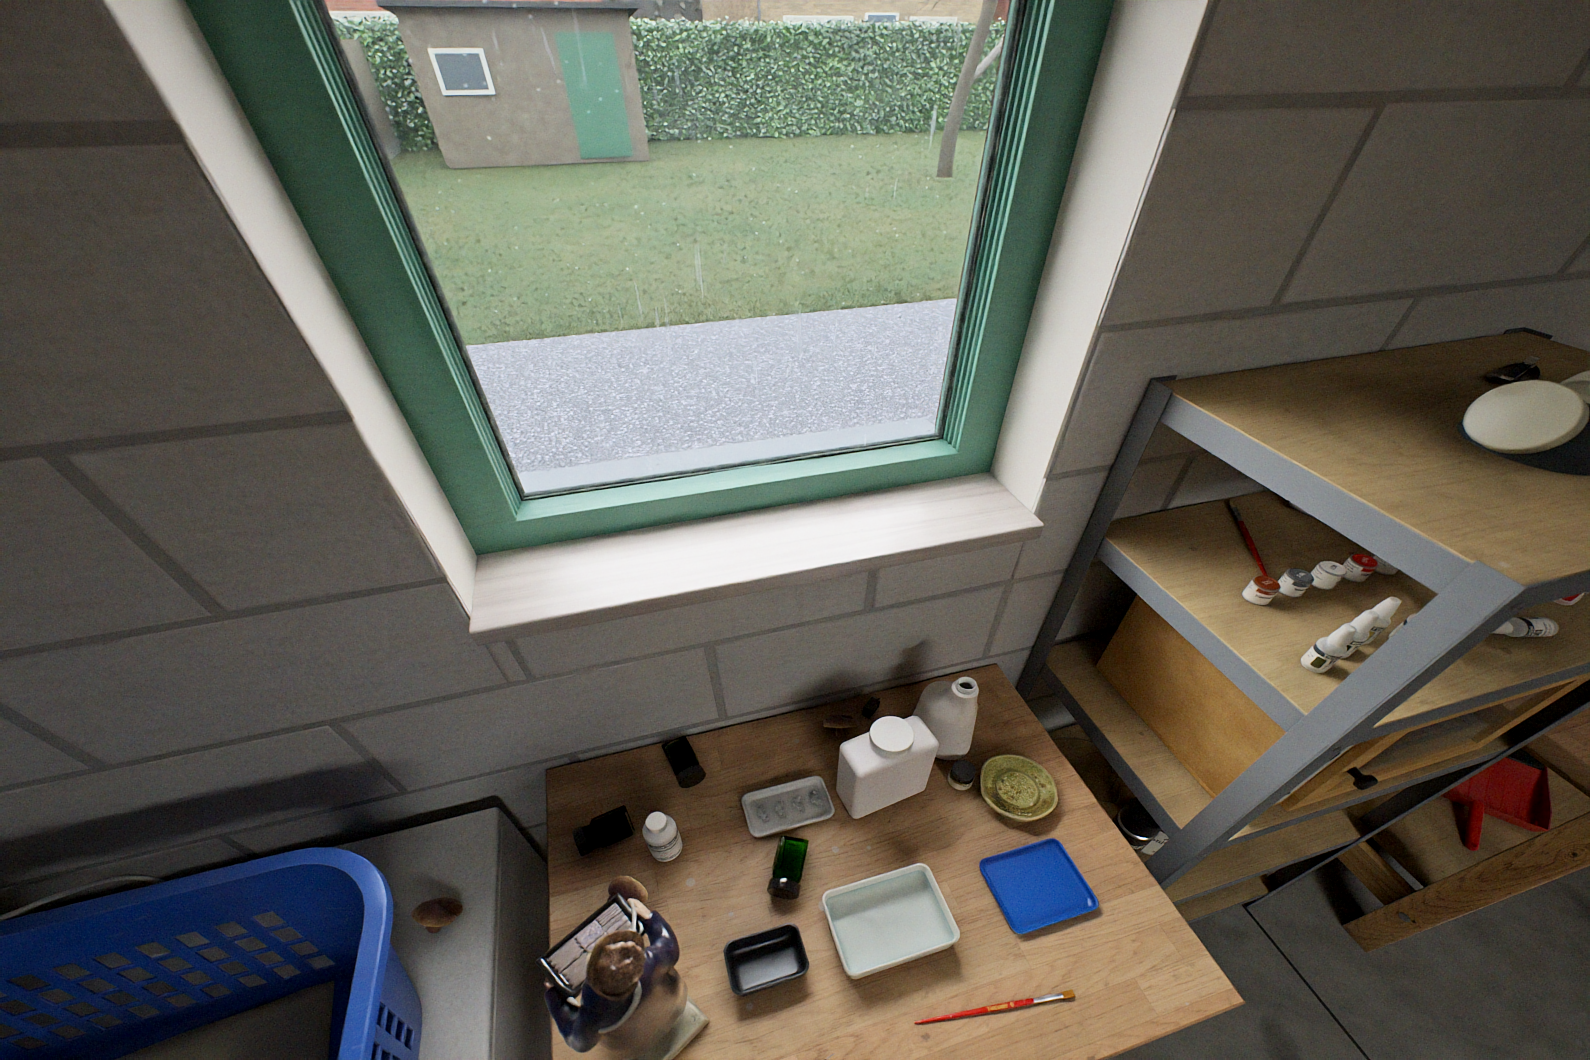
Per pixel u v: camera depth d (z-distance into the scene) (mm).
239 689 707
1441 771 969
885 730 836
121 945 650
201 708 710
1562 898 1595
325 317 532
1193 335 734
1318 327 782
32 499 511
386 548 633
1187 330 726
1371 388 748
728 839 897
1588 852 1071
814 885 848
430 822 1003
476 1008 764
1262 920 1554
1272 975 1464
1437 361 810
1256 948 1507
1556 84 637
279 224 490
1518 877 1174
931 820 919
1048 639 1094
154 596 600
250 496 558
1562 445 596
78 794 749
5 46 347
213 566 594
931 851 884
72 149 382
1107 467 860
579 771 979
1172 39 537
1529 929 1539
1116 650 1055
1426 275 772
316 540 605
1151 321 705
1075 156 668
